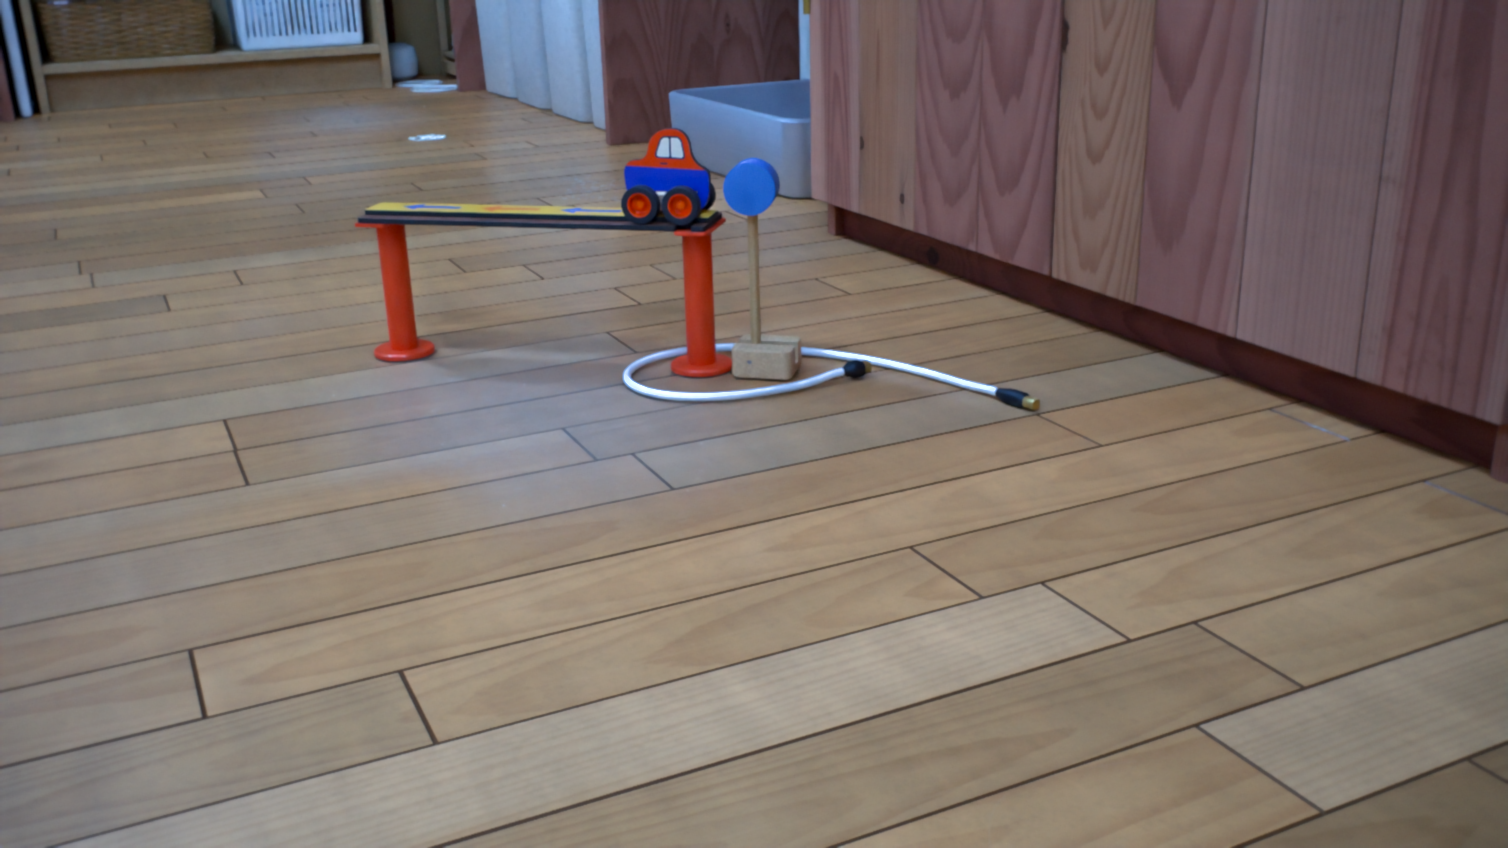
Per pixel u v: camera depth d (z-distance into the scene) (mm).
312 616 756
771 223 1702
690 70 2360
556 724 647
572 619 745
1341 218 936
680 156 1096
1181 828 562
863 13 1442
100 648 729
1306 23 935
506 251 1596
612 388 1114
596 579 790
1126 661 688
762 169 1073
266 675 698
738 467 945
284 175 2140
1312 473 908
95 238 1728
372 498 912
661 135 1094
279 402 1103
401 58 3403
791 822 573
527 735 639
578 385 1123
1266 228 998
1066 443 971
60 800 601
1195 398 1053
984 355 1170
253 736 645
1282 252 988
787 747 625
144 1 3028
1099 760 608
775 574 790
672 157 1097
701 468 946
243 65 3151
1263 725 631
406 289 1193
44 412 1096
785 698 663
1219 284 1049
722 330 1264
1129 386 1084
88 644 733
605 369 1162
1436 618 720
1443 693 652
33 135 2660
